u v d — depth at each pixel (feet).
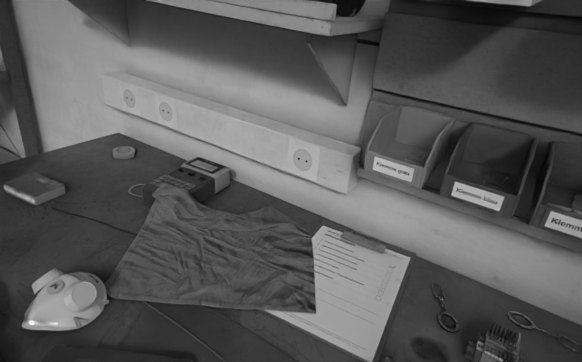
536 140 2.193
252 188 3.481
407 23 2.391
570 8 1.989
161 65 3.784
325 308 2.276
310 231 2.978
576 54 2.032
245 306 2.233
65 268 2.382
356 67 2.765
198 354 1.946
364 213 3.111
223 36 3.289
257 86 3.267
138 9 3.705
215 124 3.309
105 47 4.129
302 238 2.868
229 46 3.289
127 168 3.573
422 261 2.799
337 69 2.519
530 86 2.171
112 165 3.594
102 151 3.827
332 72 2.469
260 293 2.325
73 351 1.840
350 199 3.138
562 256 2.470
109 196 3.129
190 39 3.489
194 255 2.579
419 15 2.387
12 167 3.381
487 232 2.656
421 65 2.423
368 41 2.704
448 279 2.656
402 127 2.588
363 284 2.492
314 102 3.030
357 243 2.863
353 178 2.873
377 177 2.828
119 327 2.044
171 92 3.603
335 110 2.956
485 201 1.958
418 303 2.421
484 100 2.305
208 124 3.352
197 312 2.172
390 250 2.846
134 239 2.682
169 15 3.528
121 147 3.833
